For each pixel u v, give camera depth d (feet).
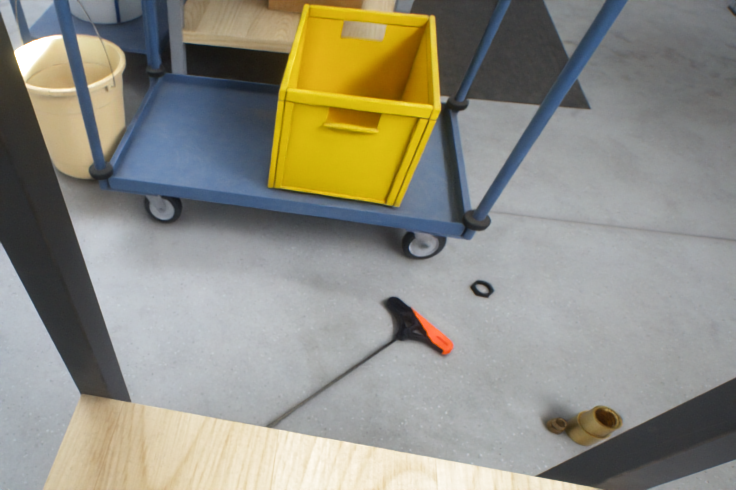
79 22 4.760
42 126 3.703
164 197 3.577
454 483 1.681
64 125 3.604
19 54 3.635
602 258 3.646
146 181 3.257
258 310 3.331
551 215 3.924
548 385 3.009
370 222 3.172
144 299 3.380
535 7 6.079
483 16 5.940
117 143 3.952
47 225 1.123
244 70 5.251
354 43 3.478
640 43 5.622
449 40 5.583
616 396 2.968
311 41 3.530
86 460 1.719
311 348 3.154
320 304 3.367
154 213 3.750
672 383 3.024
